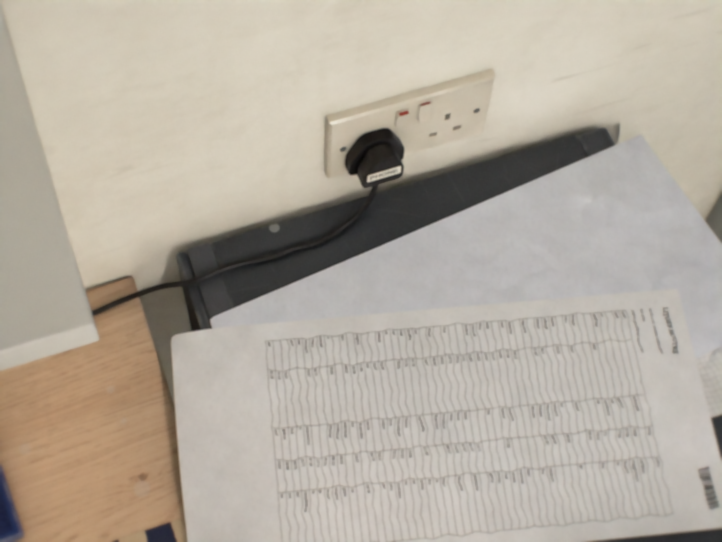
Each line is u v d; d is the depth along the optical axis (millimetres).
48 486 985
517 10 935
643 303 1046
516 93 1046
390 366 1010
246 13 822
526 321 1034
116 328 1052
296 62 892
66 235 631
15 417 1011
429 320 1031
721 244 1077
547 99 1074
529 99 1063
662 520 956
